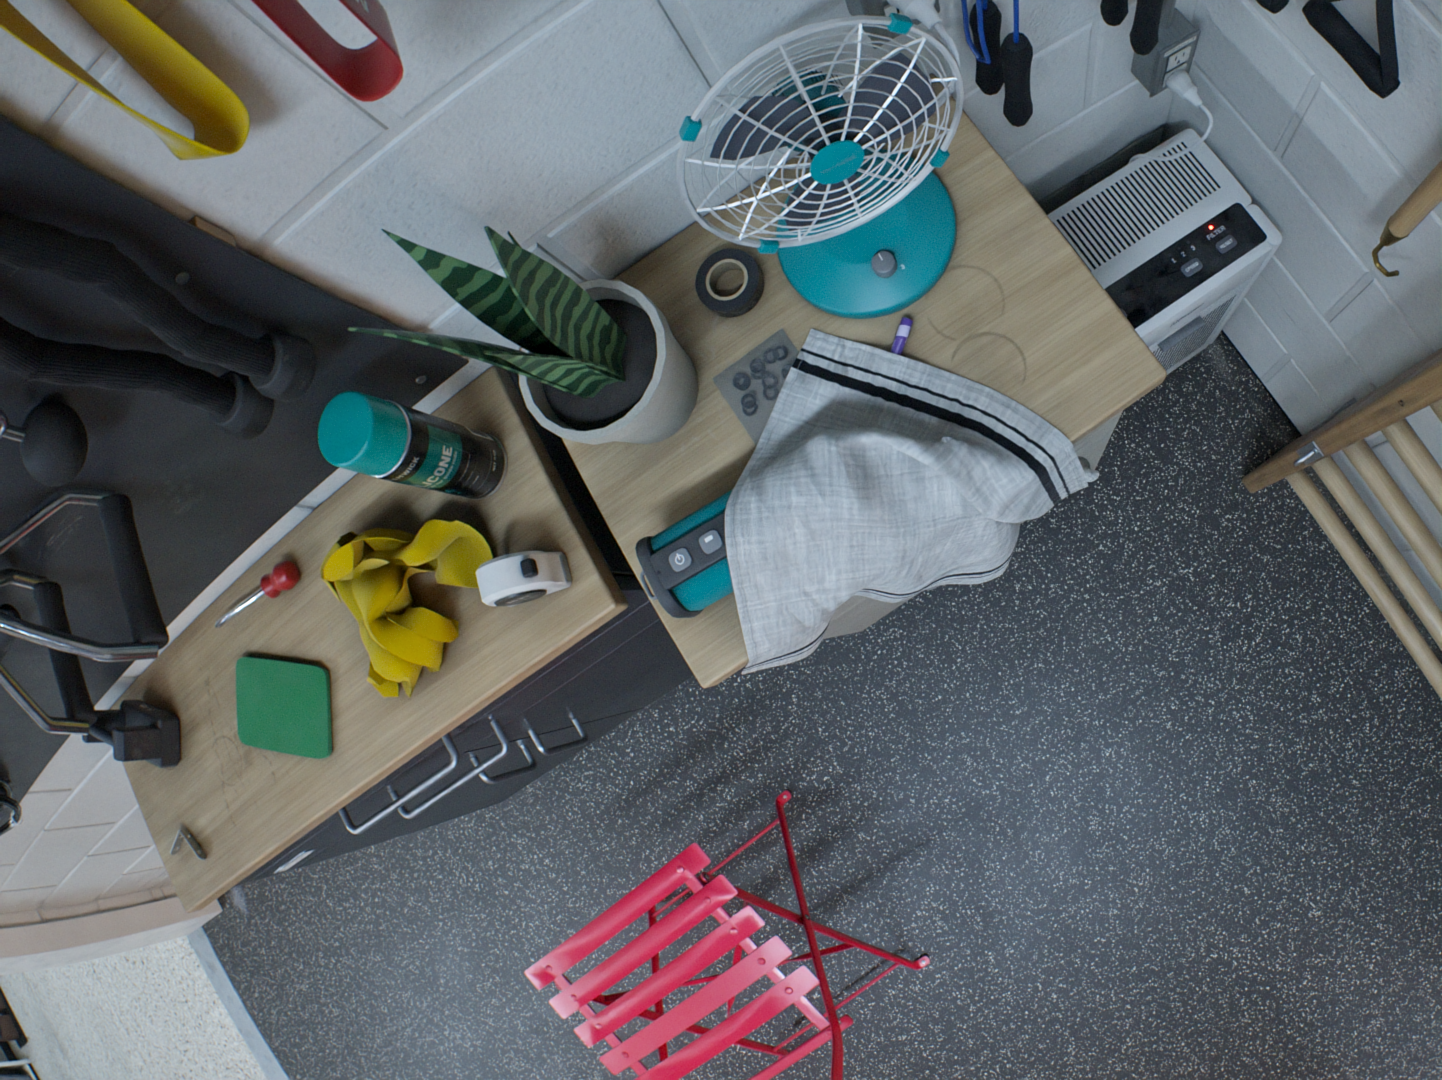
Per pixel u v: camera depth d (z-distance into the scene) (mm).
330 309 569
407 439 631
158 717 694
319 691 728
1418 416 1212
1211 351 1721
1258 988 1457
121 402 461
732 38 651
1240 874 1508
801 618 745
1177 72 1086
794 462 707
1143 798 1545
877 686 1599
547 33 529
